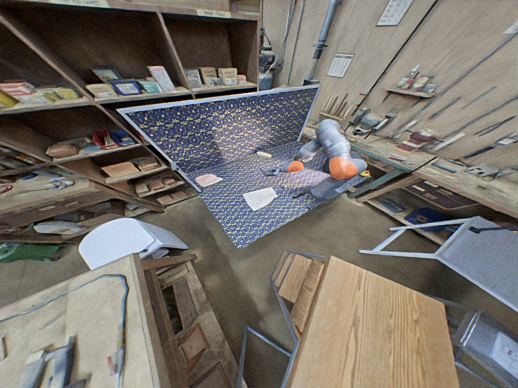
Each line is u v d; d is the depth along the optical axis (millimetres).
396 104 1312
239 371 665
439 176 1111
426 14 920
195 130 961
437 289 1247
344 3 1175
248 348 987
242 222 959
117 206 1485
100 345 471
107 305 541
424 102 1175
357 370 375
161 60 837
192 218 1693
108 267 630
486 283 705
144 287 603
